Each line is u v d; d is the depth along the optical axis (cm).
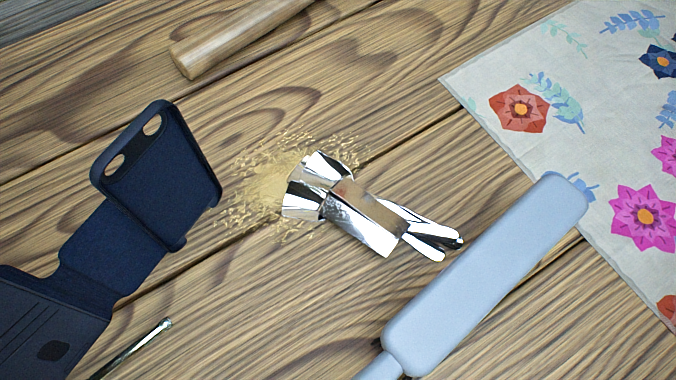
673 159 36.9
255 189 35.8
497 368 30.2
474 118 38.7
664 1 44.6
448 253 33.6
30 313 24.1
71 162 36.9
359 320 31.5
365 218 32.8
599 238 34.1
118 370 30.1
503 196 35.6
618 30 42.9
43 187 35.9
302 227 34.5
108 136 38.0
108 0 47.6
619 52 41.8
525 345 30.8
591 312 31.8
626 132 38.0
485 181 36.2
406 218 33.8
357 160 37.0
